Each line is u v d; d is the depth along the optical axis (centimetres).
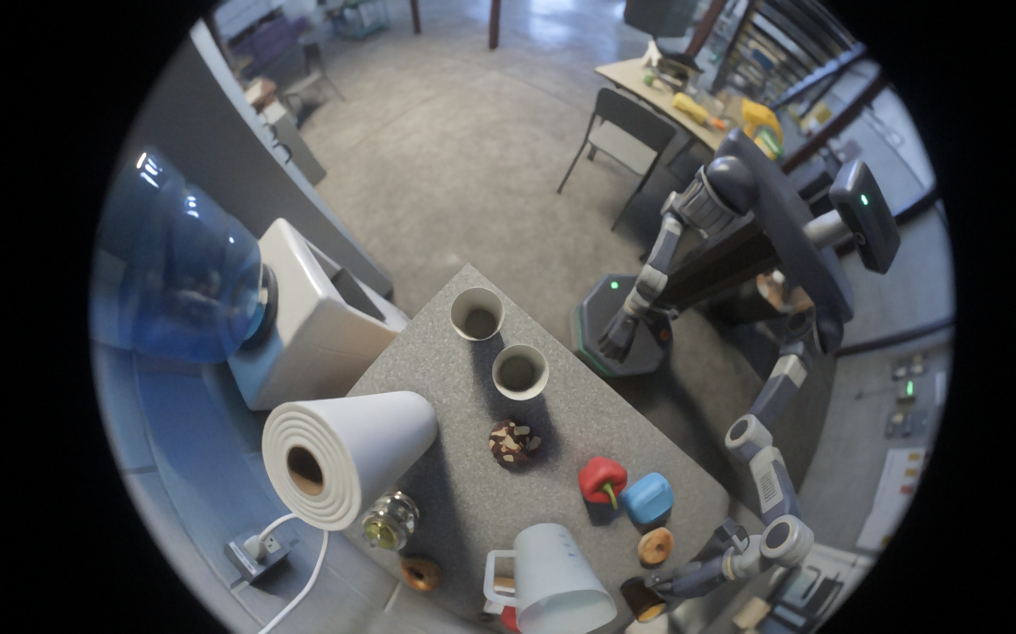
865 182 10.5
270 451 13.2
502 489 39.1
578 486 40.2
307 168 133.4
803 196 30.2
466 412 42.1
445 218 150.8
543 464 40.9
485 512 37.6
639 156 120.6
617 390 135.2
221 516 11.4
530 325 46.7
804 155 96.6
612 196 166.7
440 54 211.5
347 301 67.1
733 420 135.7
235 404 31.9
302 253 40.3
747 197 31.6
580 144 177.8
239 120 22.1
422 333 44.6
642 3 265.0
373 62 206.4
